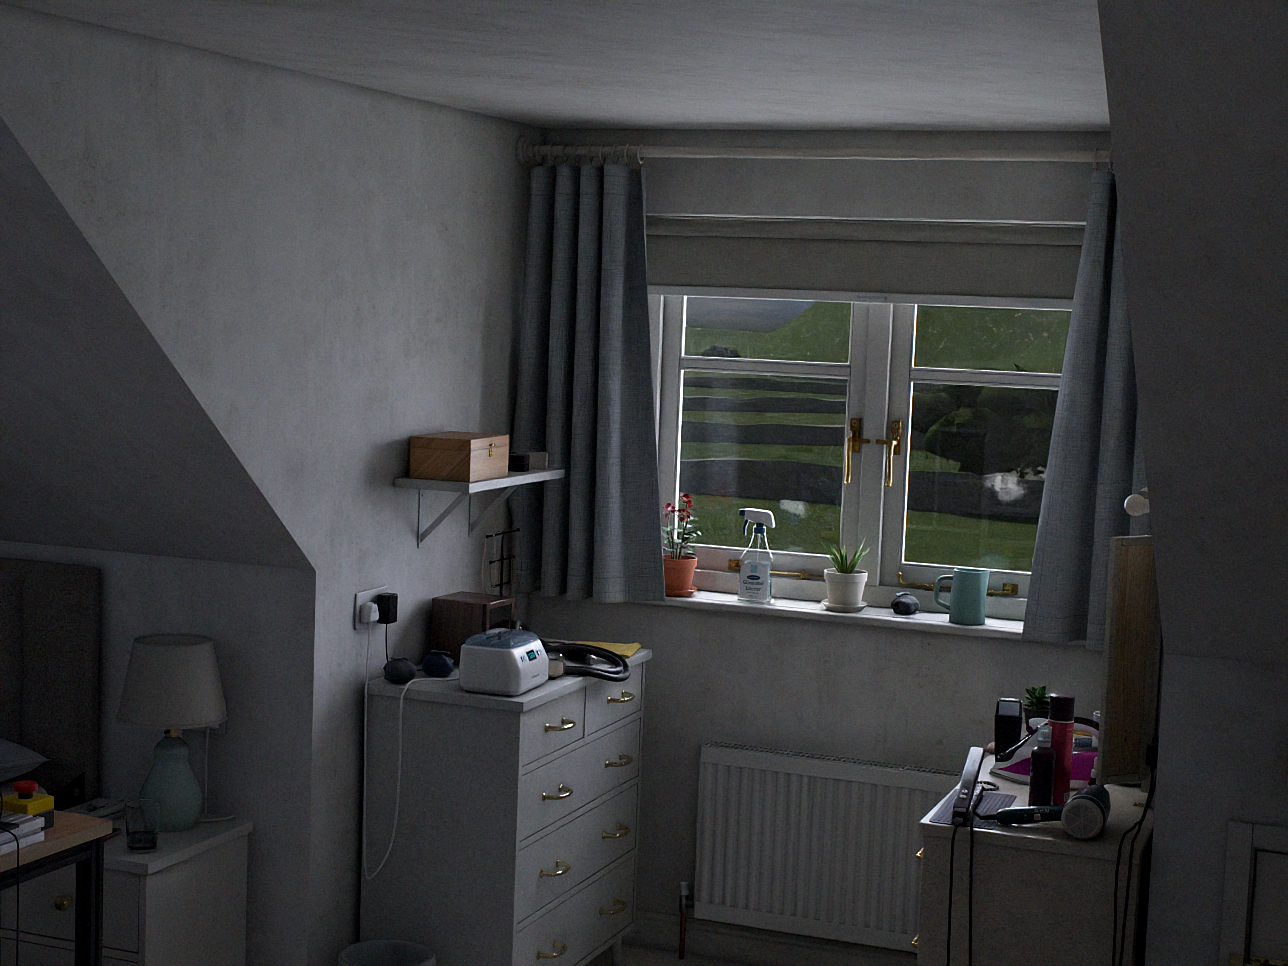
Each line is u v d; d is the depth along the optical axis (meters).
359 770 4.692
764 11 3.102
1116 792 4.234
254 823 4.550
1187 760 3.770
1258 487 3.273
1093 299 4.715
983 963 3.904
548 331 5.325
